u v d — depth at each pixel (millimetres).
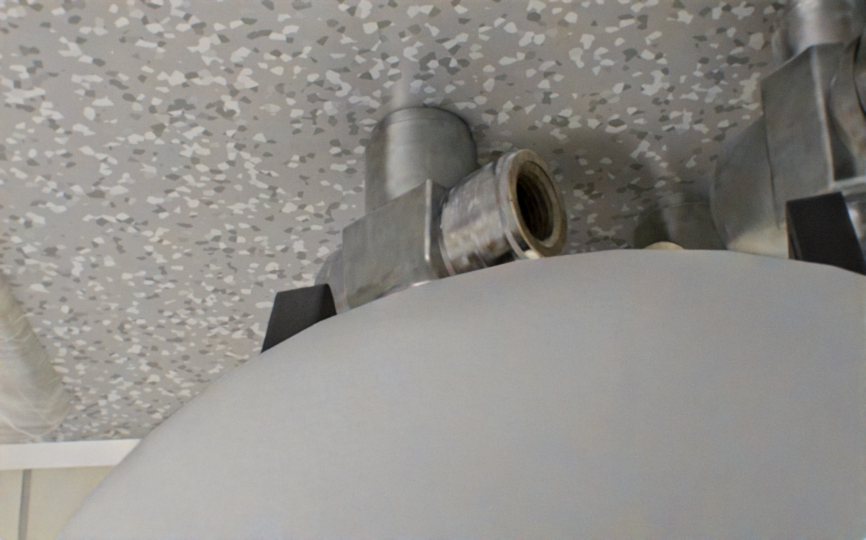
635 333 66
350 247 285
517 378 65
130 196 312
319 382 70
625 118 293
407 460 62
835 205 102
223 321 363
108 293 349
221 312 359
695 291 70
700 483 58
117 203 314
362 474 62
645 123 295
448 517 58
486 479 60
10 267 336
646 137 299
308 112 287
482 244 265
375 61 274
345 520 60
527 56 274
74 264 336
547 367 65
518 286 73
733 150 265
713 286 70
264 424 69
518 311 70
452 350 68
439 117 287
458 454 61
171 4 258
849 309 69
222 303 355
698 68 280
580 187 315
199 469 70
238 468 67
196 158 300
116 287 346
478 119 292
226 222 322
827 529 55
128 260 335
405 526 59
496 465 60
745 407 62
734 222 263
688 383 63
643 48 274
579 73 280
